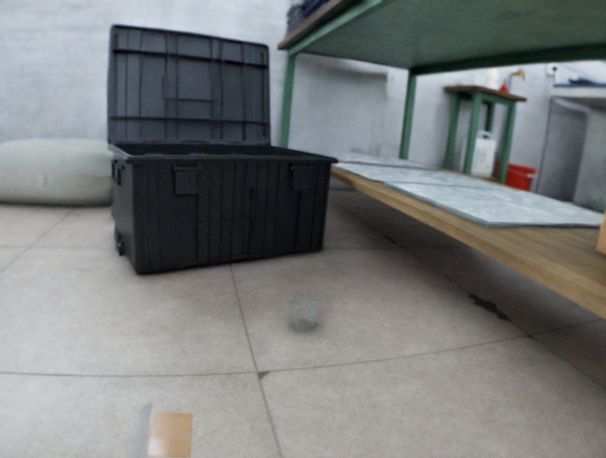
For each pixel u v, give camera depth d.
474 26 1.021
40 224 1.107
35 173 1.253
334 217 1.526
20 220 1.126
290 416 0.460
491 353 0.627
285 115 1.821
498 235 0.569
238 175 0.889
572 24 0.799
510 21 0.904
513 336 0.688
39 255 0.867
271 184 0.946
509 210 0.750
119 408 0.432
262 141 1.314
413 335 0.682
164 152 1.114
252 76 1.281
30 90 1.696
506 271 1.061
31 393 0.422
